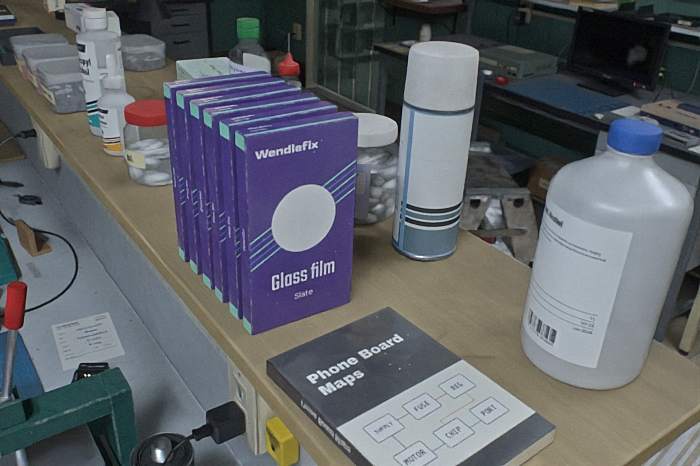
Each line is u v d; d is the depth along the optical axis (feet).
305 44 17.660
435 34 13.517
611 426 1.506
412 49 1.893
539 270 1.594
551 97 9.067
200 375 3.452
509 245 7.130
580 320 1.522
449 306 1.905
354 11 20.208
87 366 3.629
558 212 1.490
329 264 1.789
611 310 1.485
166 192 2.499
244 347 1.701
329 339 1.670
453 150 1.954
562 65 10.708
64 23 5.084
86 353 3.907
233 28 18.741
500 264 2.128
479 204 6.473
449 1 12.733
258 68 2.949
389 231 2.296
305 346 1.641
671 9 9.454
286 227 1.654
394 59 11.391
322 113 1.686
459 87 1.867
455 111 1.892
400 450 1.354
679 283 8.039
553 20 11.120
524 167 10.164
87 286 4.533
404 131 1.988
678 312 8.455
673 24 8.963
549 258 1.544
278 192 1.596
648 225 1.384
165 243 2.158
